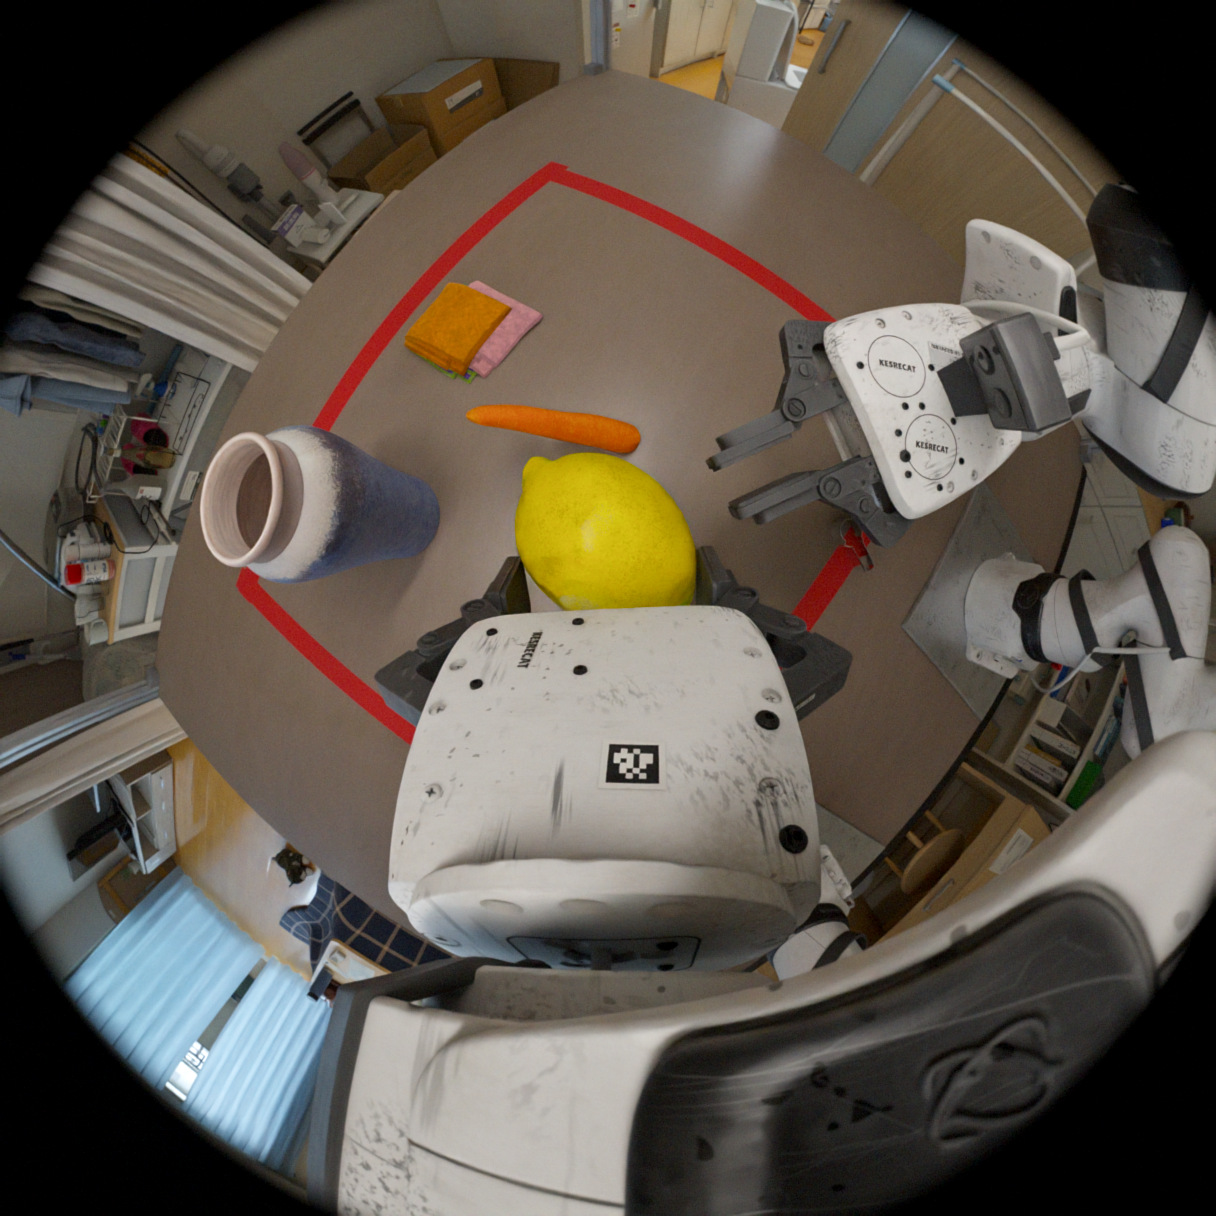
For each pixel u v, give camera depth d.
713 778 0.074
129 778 1.057
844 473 0.164
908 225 0.386
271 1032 1.053
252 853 1.497
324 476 0.234
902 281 0.409
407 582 0.474
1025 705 1.219
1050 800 0.729
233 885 1.559
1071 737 0.805
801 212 0.396
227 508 0.220
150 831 1.291
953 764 0.520
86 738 0.544
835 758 0.509
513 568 0.187
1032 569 0.380
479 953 0.067
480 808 0.070
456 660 0.117
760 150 0.373
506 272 0.418
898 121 0.342
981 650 0.467
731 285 0.421
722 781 0.073
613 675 0.102
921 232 0.386
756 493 0.180
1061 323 0.072
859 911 1.264
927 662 0.491
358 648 0.485
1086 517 0.701
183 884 1.464
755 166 0.381
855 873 0.530
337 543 0.261
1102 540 0.679
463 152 0.373
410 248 0.406
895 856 1.457
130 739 0.765
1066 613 0.287
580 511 0.166
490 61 0.509
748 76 0.590
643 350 0.437
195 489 0.969
